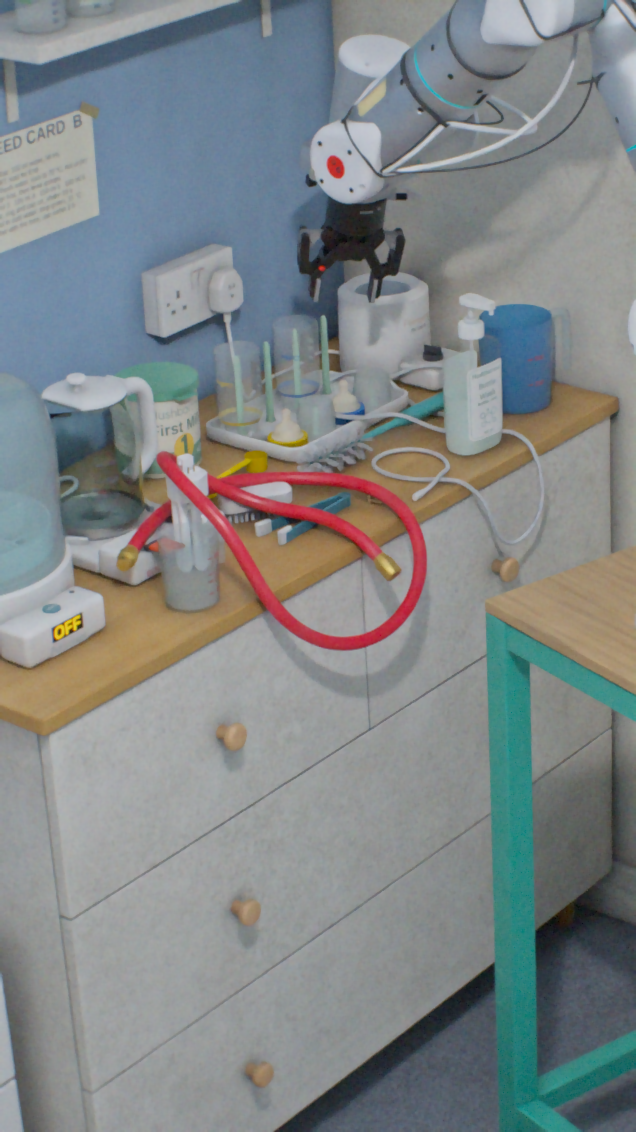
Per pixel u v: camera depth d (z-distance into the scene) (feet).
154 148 11.569
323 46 12.334
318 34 12.285
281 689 10.542
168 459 10.316
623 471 12.217
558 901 12.694
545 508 11.802
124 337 11.698
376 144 10.125
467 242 12.313
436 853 11.731
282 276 12.485
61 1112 10.319
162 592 10.337
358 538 10.658
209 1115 10.796
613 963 12.822
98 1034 10.091
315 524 10.857
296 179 12.403
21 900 9.957
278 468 11.419
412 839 11.547
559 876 12.646
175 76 11.568
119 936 10.064
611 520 12.363
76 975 9.916
